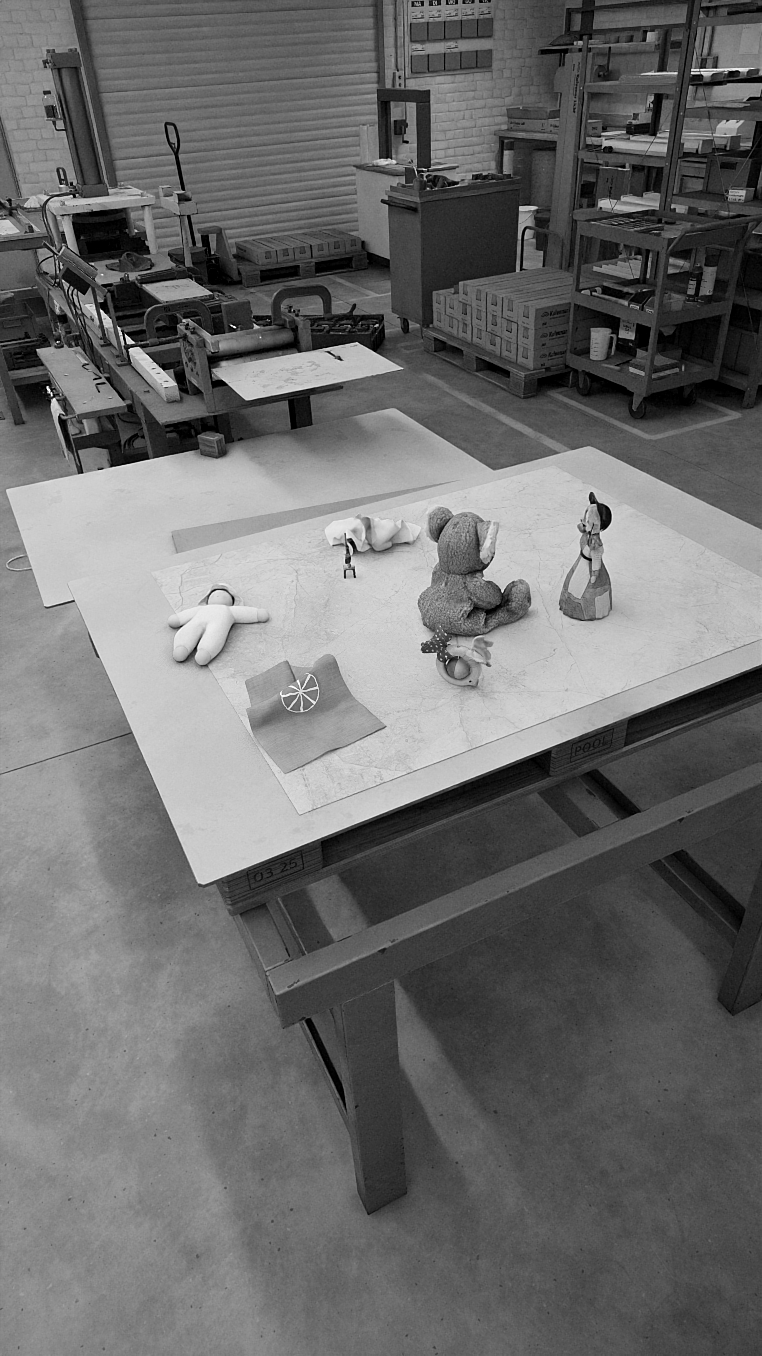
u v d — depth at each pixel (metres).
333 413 4.932
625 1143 1.617
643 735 1.407
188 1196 1.583
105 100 7.329
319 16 7.693
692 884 1.878
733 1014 1.808
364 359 2.569
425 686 1.329
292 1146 1.643
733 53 7.025
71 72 3.877
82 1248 1.525
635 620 1.447
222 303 3.057
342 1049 1.257
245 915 1.182
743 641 1.382
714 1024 1.799
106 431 3.422
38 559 2.180
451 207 5.500
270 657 1.415
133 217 7.851
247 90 7.735
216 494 2.449
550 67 8.826
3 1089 1.767
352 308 2.760
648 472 4.046
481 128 8.839
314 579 1.617
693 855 2.165
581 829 1.326
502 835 2.251
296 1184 1.589
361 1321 1.417
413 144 8.633
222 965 1.975
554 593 1.531
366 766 1.188
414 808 1.299
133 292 3.633
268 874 1.165
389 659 1.393
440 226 5.532
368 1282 1.460
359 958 1.117
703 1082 1.702
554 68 8.847
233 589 1.522
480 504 1.841
